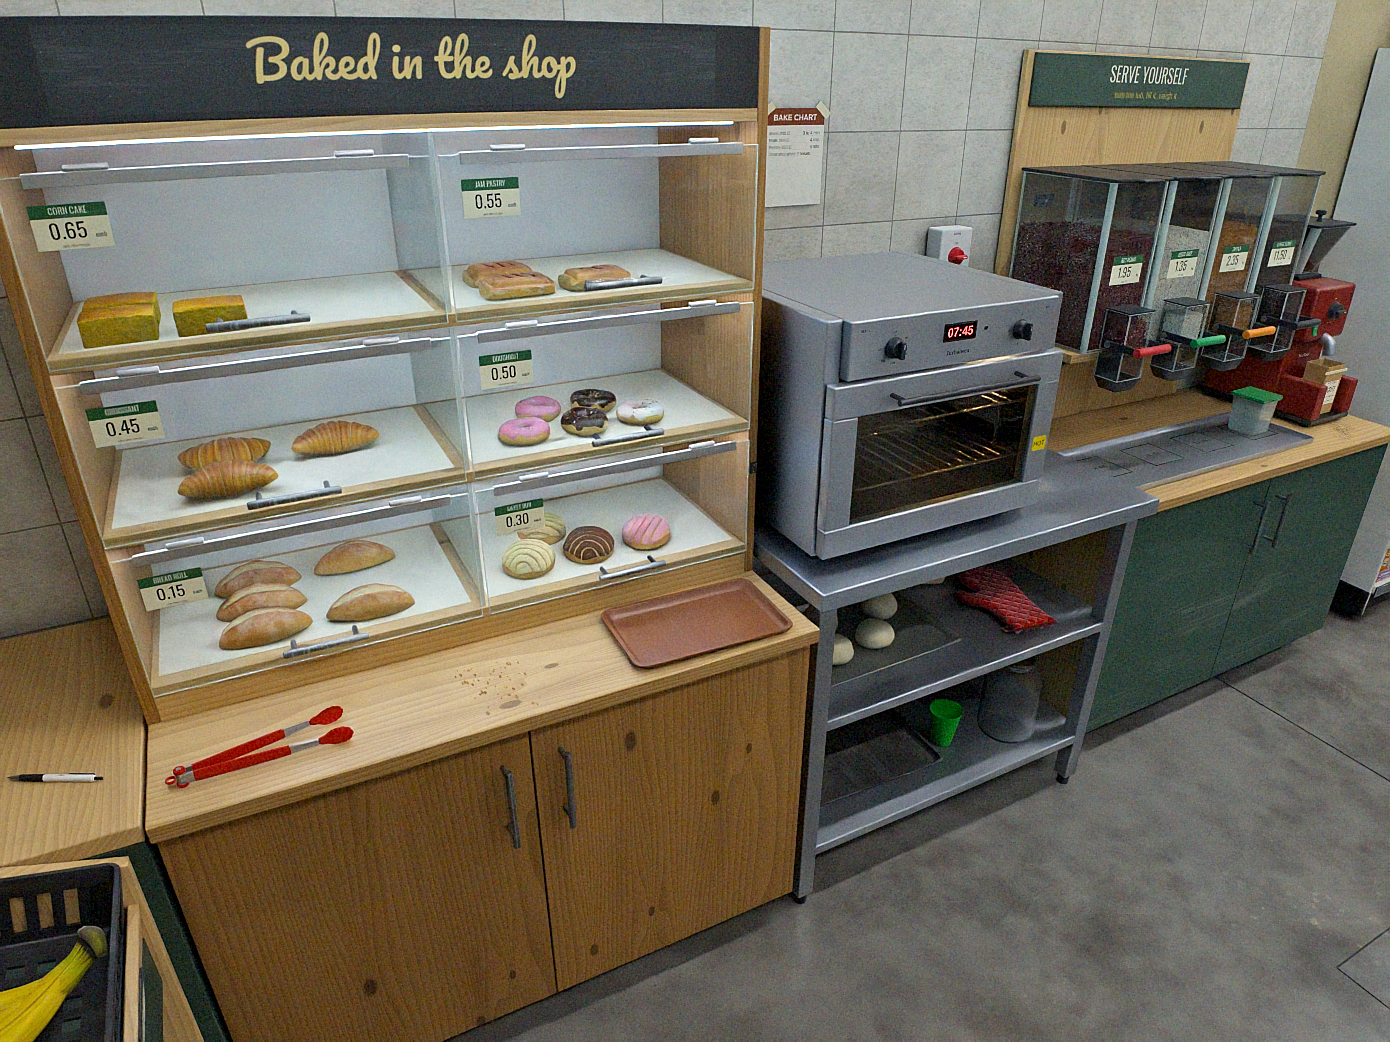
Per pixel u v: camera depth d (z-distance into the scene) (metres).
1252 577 2.595
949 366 1.674
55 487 1.559
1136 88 2.314
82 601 1.655
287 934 1.418
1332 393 2.660
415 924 1.534
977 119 2.159
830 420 1.587
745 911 1.956
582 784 1.584
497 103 1.280
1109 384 2.219
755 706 1.709
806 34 1.873
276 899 1.383
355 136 1.549
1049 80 2.174
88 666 1.540
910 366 1.621
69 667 1.536
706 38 1.381
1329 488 2.606
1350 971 1.914
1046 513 1.974
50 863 1.169
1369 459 2.656
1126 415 2.726
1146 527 2.229
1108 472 2.325
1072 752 2.383
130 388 1.198
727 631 1.654
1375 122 2.792
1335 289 2.559
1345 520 2.738
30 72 1.025
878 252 2.114
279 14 1.439
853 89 1.974
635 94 1.366
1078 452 2.443
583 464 2.018
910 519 1.768
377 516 1.433
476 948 1.624
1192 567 2.411
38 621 1.632
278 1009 1.470
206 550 1.329
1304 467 2.445
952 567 1.800
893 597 2.209
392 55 1.194
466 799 1.478
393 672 1.538
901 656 2.064
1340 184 2.940
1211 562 2.449
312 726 1.408
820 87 1.936
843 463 1.628
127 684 1.496
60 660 1.554
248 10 1.417
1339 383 2.675
